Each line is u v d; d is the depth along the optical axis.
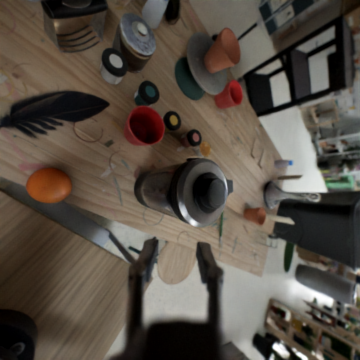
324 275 3.303
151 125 0.489
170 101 0.584
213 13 1.840
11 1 0.332
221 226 0.757
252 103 2.025
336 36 1.329
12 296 0.345
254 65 2.438
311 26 2.615
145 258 0.118
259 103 2.152
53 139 0.376
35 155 0.357
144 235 1.315
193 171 0.302
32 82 0.353
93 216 1.081
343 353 2.915
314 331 3.644
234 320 2.133
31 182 0.308
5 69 0.328
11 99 0.333
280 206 1.848
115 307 0.480
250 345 2.400
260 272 1.028
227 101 0.684
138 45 0.410
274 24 1.437
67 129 0.393
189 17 0.640
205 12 1.757
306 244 1.690
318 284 3.286
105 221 1.128
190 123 0.646
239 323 2.209
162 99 0.563
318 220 1.530
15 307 0.348
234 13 2.102
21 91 0.342
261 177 1.031
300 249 3.573
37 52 0.358
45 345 0.380
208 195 0.290
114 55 0.398
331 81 1.479
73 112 0.398
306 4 1.264
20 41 0.341
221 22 1.933
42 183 0.310
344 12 2.307
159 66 0.555
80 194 0.410
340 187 5.448
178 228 0.610
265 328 2.712
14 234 0.347
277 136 2.990
